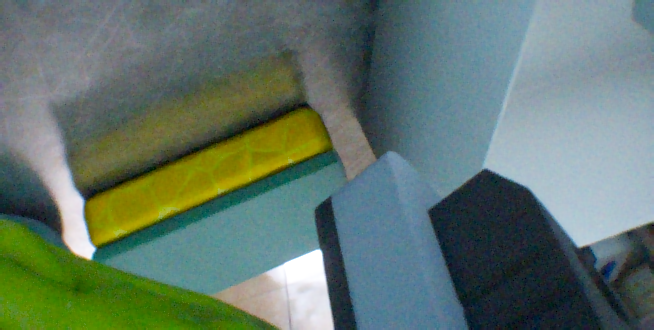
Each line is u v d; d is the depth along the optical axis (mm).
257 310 2731
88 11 290
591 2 378
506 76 254
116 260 357
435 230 65
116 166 362
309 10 328
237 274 402
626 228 381
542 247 56
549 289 53
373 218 63
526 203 60
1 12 277
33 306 58
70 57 304
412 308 54
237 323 67
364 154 421
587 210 385
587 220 383
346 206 66
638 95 417
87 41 301
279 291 2677
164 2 299
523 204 60
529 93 415
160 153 366
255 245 386
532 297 54
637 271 3013
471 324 56
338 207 67
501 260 58
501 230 60
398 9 319
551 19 378
